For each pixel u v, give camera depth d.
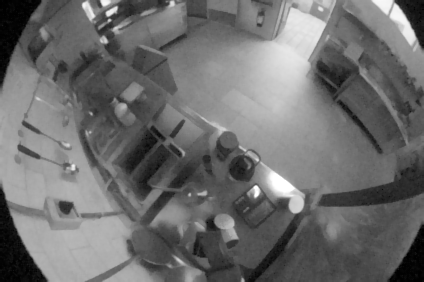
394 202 0.103
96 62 0.973
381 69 0.969
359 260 0.104
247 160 0.437
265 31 2.474
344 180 1.388
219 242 0.266
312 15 4.503
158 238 0.479
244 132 1.685
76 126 0.664
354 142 1.614
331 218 0.367
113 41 1.381
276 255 0.552
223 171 0.646
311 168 1.490
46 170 0.205
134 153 0.771
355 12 0.638
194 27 2.846
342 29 1.207
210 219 0.559
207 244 0.263
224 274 0.203
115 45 1.472
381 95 0.995
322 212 0.449
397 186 0.116
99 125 0.727
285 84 2.020
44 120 0.296
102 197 0.480
